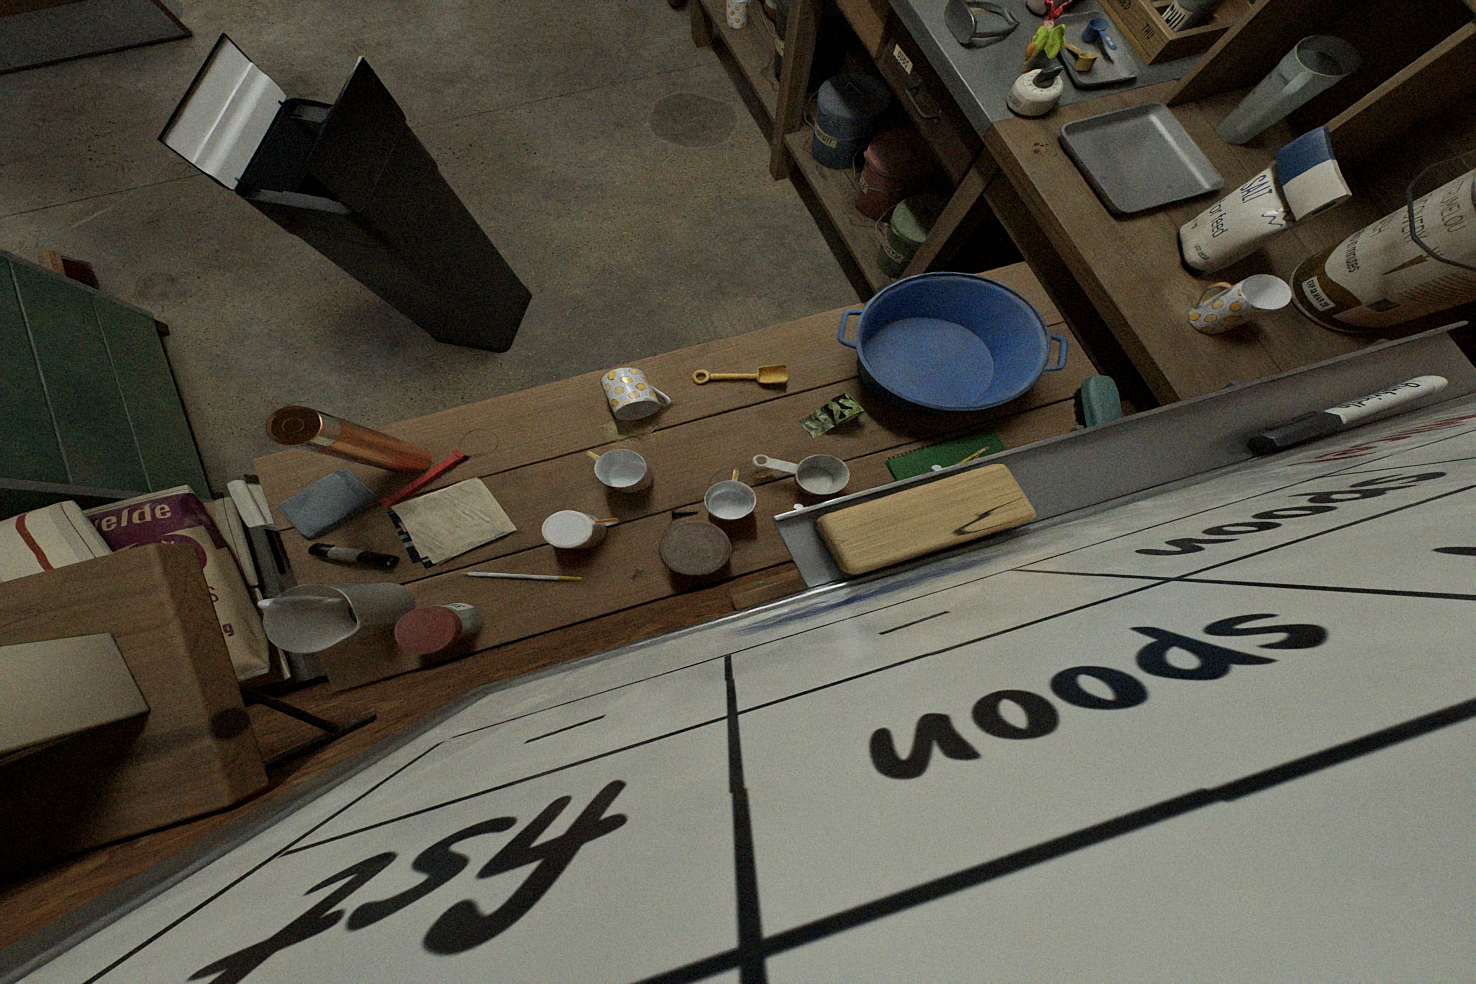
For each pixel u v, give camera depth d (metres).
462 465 0.791
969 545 0.268
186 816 0.196
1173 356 0.783
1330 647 0.070
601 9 1.932
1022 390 0.718
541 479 0.789
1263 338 0.791
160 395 1.513
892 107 1.659
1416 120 0.739
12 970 0.083
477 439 0.799
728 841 0.065
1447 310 0.807
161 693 0.204
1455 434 0.203
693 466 0.797
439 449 0.794
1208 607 0.097
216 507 1.328
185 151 0.901
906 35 0.962
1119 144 0.849
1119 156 0.845
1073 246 0.820
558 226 1.761
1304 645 0.072
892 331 0.841
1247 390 0.303
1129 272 0.808
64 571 0.212
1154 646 0.086
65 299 1.377
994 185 0.949
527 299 1.686
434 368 1.658
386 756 0.174
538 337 1.685
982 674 0.095
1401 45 0.732
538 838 0.080
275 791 0.212
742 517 0.715
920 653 0.119
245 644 1.142
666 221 1.773
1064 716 0.072
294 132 1.055
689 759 0.095
